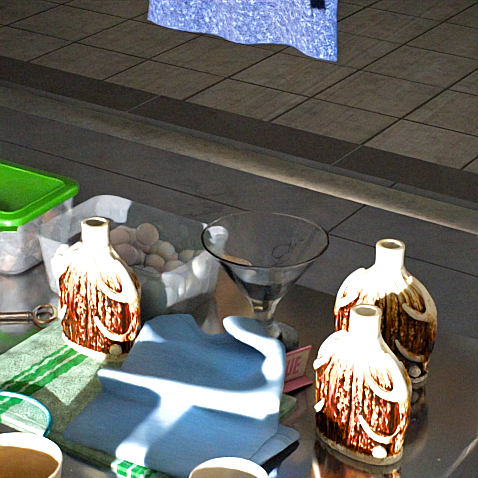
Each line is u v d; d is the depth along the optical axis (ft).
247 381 4.160
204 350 4.326
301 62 15.221
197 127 13.509
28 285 4.817
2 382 4.241
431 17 16.703
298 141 13.227
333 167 12.697
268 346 4.187
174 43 15.743
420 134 13.430
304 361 4.267
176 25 4.647
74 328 4.382
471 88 14.564
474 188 12.320
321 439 4.017
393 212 11.868
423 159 12.893
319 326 4.591
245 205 11.956
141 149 13.015
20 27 16.183
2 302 4.709
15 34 15.956
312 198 12.099
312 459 3.930
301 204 11.988
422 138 13.340
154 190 12.207
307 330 4.567
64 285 4.358
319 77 14.808
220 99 14.208
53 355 4.383
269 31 4.514
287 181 12.396
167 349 4.272
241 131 13.432
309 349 4.254
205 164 12.723
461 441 4.017
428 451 3.971
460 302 10.486
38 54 15.353
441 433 4.051
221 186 12.299
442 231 11.554
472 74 14.947
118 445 3.880
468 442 4.013
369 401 3.823
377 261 4.186
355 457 3.925
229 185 12.319
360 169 12.660
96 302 4.277
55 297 4.744
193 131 13.422
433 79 14.792
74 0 17.144
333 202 12.031
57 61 15.161
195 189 12.236
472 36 16.078
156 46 15.645
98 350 4.353
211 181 12.391
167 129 13.459
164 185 12.303
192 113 13.834
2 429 4.043
